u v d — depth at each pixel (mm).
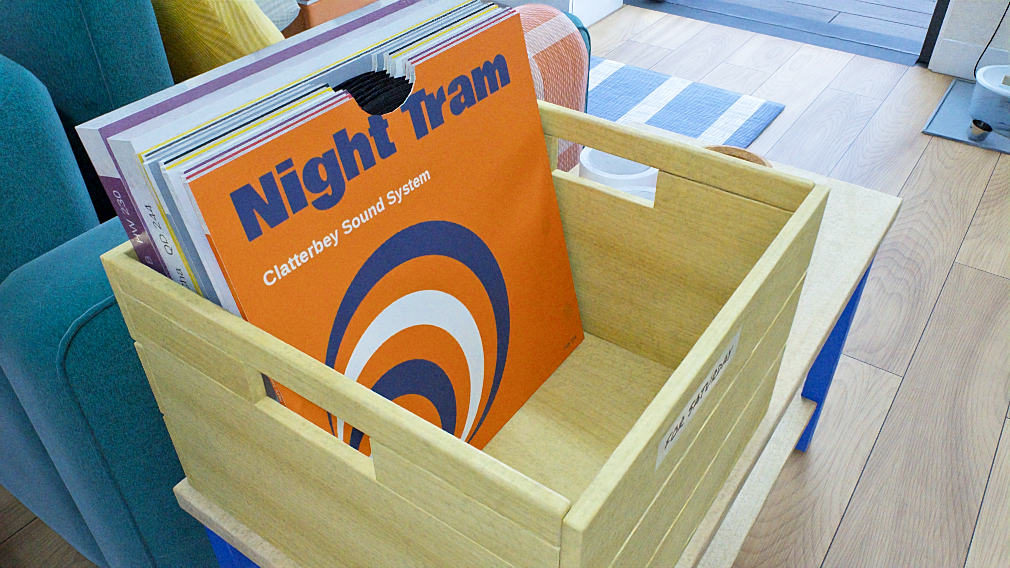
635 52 2518
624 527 414
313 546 559
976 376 1384
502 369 679
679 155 624
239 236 457
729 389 524
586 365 753
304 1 1935
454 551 434
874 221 958
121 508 724
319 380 424
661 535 507
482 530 403
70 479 721
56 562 1108
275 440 501
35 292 624
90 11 672
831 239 929
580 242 732
